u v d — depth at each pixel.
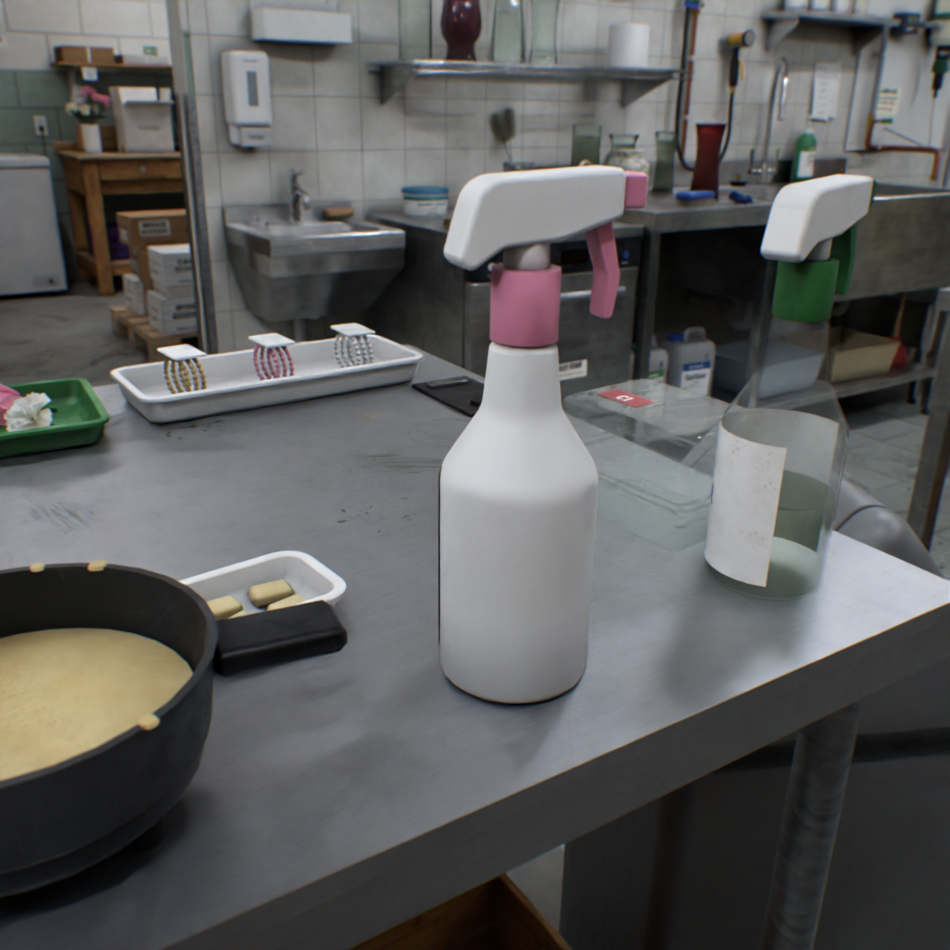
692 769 0.483
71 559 0.617
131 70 6.288
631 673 0.501
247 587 0.567
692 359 3.157
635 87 3.216
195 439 0.838
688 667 0.507
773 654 0.520
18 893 0.357
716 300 3.632
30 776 0.310
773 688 0.500
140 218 4.670
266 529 0.664
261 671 0.498
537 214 0.407
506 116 3.015
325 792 0.412
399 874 0.390
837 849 0.945
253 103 2.522
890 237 3.326
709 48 3.420
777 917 0.702
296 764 0.429
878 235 3.286
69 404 0.919
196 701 0.369
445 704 0.473
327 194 2.816
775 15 3.447
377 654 0.515
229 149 2.619
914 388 3.986
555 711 0.469
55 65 5.908
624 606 0.568
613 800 0.455
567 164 3.249
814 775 0.646
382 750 0.439
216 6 2.481
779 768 0.891
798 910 0.689
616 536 0.660
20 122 6.041
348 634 0.534
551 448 0.435
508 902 0.968
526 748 0.441
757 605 0.571
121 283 6.406
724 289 3.282
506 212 0.401
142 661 0.428
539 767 0.429
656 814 0.924
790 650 0.524
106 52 5.957
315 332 2.943
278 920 0.361
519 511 0.430
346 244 2.517
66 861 0.338
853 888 0.970
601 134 3.285
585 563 0.461
